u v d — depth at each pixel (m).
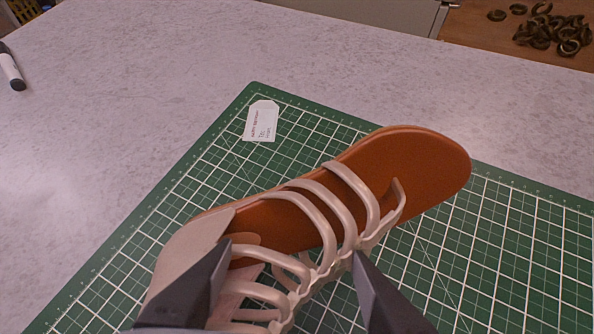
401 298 0.139
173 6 0.566
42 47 0.502
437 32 0.694
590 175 0.338
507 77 0.433
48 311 0.269
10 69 0.444
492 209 0.314
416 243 0.296
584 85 0.420
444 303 0.265
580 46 1.670
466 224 0.306
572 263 0.282
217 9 0.556
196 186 0.339
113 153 0.372
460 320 0.257
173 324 0.109
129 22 0.539
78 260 0.298
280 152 0.363
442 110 0.400
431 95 0.416
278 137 0.376
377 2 0.691
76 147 0.379
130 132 0.391
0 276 0.291
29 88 0.445
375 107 0.406
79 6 0.574
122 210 0.328
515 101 0.406
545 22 1.805
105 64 0.472
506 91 0.417
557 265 0.281
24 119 0.409
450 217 0.311
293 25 0.521
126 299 0.273
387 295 0.141
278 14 0.542
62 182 0.350
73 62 0.477
